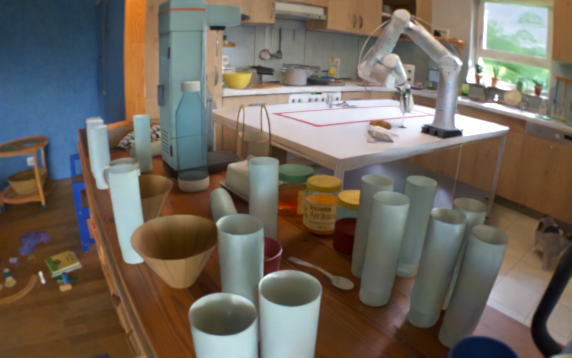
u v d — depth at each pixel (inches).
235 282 14.87
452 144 77.31
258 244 14.71
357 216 21.69
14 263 67.86
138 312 17.85
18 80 99.13
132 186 20.85
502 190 115.49
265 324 10.70
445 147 75.06
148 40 84.77
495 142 115.04
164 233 22.09
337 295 20.62
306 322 10.45
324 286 21.47
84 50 111.96
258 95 110.14
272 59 135.12
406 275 22.29
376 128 72.85
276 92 112.62
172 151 36.34
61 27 103.28
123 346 52.90
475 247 14.23
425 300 17.01
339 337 17.19
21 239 78.93
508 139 110.40
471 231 15.26
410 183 20.62
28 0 91.14
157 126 52.42
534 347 14.91
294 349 10.70
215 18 34.76
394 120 90.99
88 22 109.12
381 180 21.80
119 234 21.60
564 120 97.70
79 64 112.55
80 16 106.35
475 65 137.57
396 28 74.66
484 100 132.51
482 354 11.97
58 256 74.47
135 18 62.40
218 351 8.94
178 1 31.28
